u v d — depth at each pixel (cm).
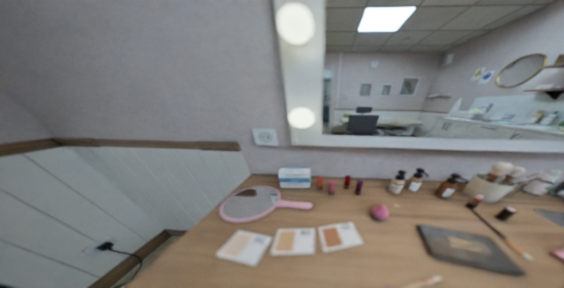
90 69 40.0
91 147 56.0
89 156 58.9
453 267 26.0
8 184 46.3
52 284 54.8
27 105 47.6
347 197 44.9
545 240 31.5
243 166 57.2
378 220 36.2
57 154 54.4
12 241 47.4
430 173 54.3
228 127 48.0
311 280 23.8
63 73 41.1
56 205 54.7
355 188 45.8
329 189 44.6
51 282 54.6
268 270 25.1
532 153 47.1
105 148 55.9
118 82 41.6
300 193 46.5
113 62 38.7
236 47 35.2
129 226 75.6
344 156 52.1
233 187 64.9
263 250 28.2
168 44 35.7
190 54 36.6
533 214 39.0
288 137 48.9
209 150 52.4
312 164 55.1
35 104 47.2
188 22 33.0
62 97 45.3
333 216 37.3
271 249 28.7
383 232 32.9
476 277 24.5
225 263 26.1
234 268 25.3
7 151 45.4
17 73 41.8
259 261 26.5
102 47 36.8
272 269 25.3
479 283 23.7
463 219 36.9
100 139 53.2
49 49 37.8
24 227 49.1
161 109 45.7
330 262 26.5
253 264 25.8
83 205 60.9
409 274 24.8
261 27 32.8
